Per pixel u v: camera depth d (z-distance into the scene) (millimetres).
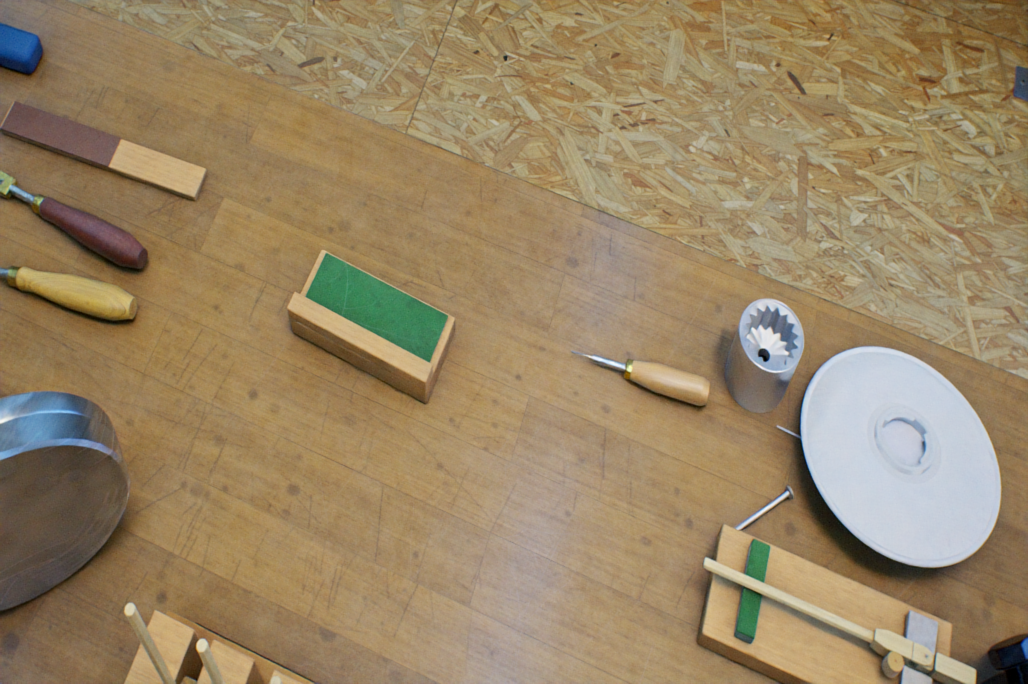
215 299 753
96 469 608
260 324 745
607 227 782
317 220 782
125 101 825
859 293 1770
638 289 761
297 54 1967
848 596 651
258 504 690
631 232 781
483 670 648
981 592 672
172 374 728
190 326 744
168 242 772
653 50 1981
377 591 668
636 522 689
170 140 810
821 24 2013
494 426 715
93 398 720
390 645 654
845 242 1811
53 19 858
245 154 805
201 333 742
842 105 1933
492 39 1988
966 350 1728
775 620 645
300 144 810
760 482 701
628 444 711
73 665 646
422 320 727
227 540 680
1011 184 1866
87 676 644
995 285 1780
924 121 1921
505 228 781
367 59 1964
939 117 1925
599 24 2006
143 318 746
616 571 675
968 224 1830
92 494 621
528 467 703
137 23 1993
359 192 792
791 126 1912
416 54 1970
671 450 710
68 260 765
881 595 652
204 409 718
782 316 703
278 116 821
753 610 638
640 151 1885
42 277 742
